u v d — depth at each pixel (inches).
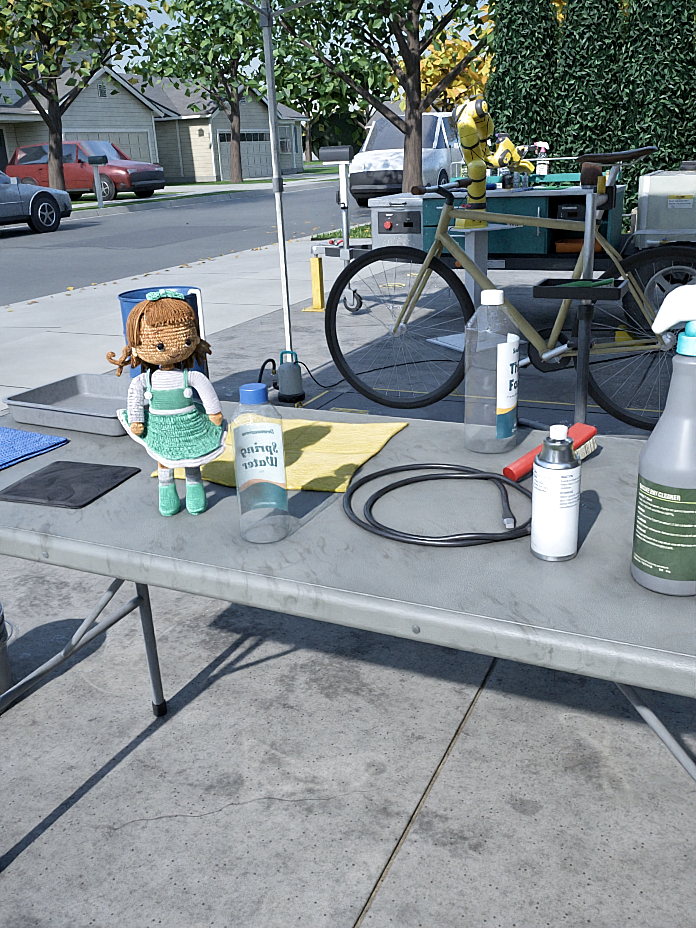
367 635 87.02
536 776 66.61
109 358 41.35
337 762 69.17
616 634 31.68
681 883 56.48
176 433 41.95
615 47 422.19
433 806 64.08
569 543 37.13
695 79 412.97
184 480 48.84
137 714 76.36
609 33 419.92
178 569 38.84
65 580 101.53
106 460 52.72
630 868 57.83
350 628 88.44
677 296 31.41
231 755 70.57
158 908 56.49
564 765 67.63
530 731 71.71
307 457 51.05
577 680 78.17
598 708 74.19
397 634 34.76
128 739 73.12
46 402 64.23
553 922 54.11
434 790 65.67
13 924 55.82
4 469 52.01
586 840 60.31
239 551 39.77
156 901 57.03
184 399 42.07
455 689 77.72
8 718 76.67
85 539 41.82
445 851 59.95
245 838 61.93
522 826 61.81
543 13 428.23
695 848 59.19
